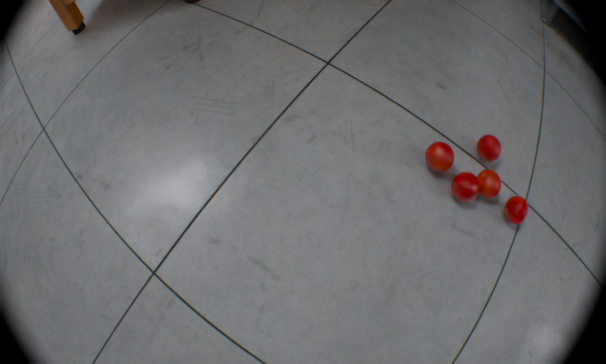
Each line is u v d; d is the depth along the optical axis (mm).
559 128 424
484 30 505
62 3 396
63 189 373
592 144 417
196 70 444
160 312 321
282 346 312
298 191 377
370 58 454
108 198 370
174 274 339
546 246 345
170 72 444
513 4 574
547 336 290
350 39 468
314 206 370
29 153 397
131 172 384
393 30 481
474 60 467
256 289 335
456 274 338
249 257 348
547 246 345
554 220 359
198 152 394
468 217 365
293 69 442
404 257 348
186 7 507
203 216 365
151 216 363
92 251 343
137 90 434
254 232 359
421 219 365
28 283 314
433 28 491
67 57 479
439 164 354
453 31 493
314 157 392
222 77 438
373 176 384
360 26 481
